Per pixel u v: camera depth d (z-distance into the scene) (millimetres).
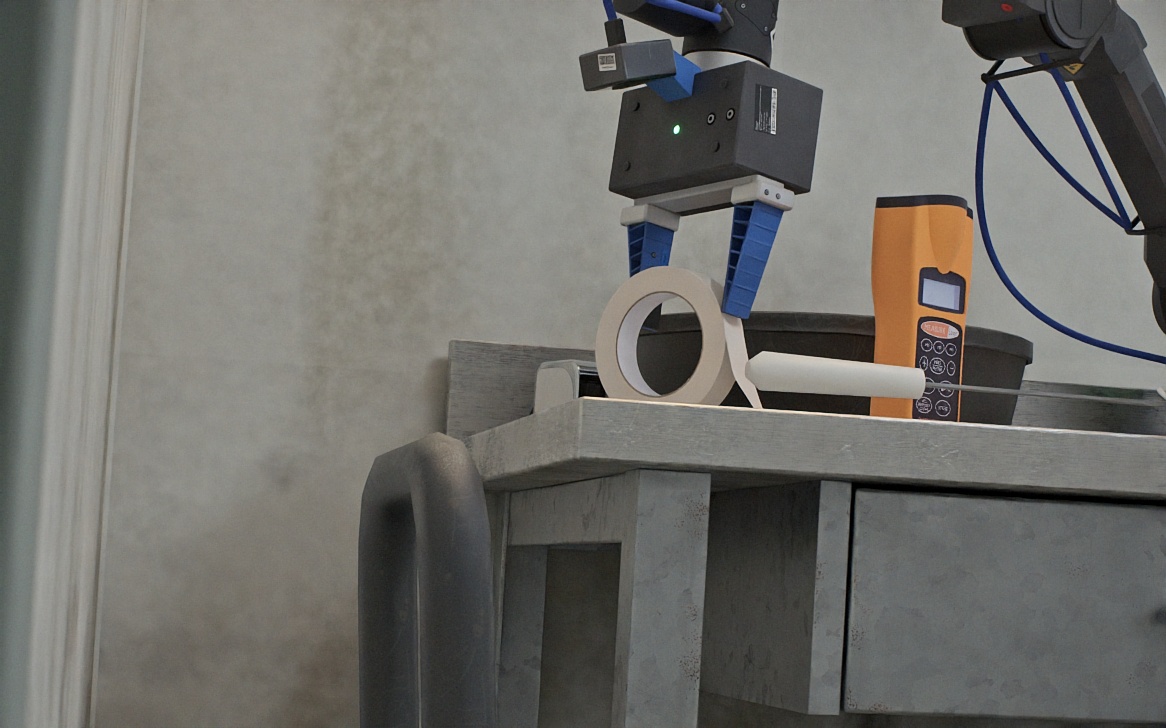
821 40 2044
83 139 692
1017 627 1428
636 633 1395
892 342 1505
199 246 1952
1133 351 1941
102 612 1919
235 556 1938
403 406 1967
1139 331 2069
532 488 1804
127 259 1942
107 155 1057
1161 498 1424
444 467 911
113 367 1934
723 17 1579
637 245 1636
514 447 1589
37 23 138
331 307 1964
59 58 140
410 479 922
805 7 2044
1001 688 1424
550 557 1977
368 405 1963
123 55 1263
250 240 1958
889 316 1508
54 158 145
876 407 1508
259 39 1971
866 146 2043
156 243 1947
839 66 2045
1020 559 1431
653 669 1395
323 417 1957
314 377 1958
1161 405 1513
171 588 1928
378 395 1965
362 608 1124
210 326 1948
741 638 1571
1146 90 1839
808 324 1630
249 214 1960
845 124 2042
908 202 1504
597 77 1564
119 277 1908
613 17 1573
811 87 1576
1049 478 1409
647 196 1631
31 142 138
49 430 594
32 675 586
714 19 1575
